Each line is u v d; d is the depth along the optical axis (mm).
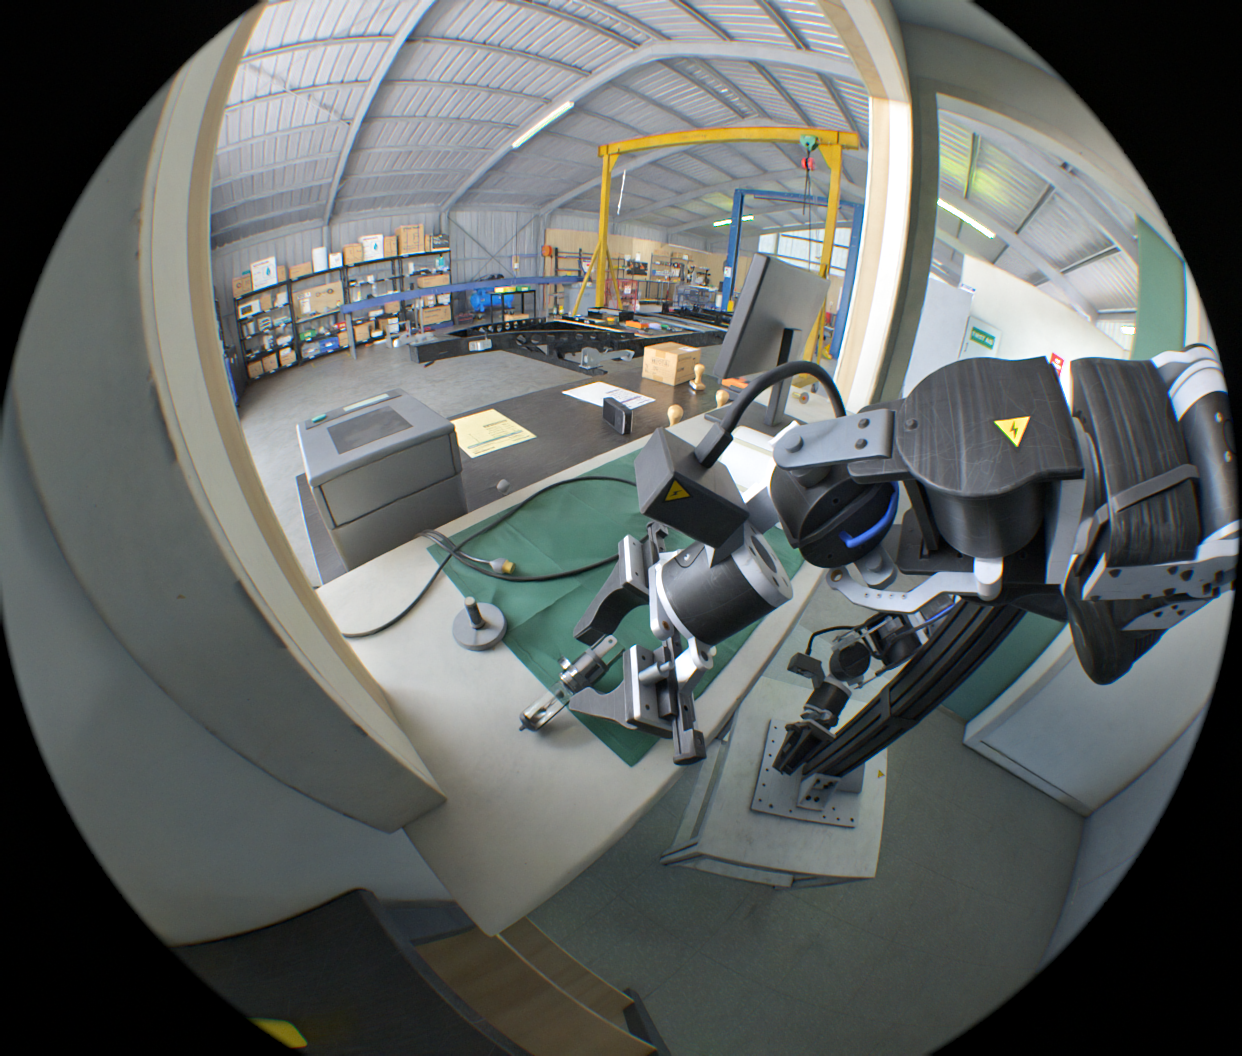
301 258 4899
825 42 1107
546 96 3316
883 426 121
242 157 1620
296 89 1120
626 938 590
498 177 5949
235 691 68
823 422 148
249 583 72
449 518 485
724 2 989
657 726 171
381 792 136
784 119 3657
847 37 192
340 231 5212
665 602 195
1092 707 450
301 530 1817
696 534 157
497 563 347
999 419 78
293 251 4674
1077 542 63
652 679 176
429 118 3046
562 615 320
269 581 93
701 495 145
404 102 2477
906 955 328
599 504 456
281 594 102
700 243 13514
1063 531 68
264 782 89
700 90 3334
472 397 3597
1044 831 422
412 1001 81
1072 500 58
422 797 164
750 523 214
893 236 581
